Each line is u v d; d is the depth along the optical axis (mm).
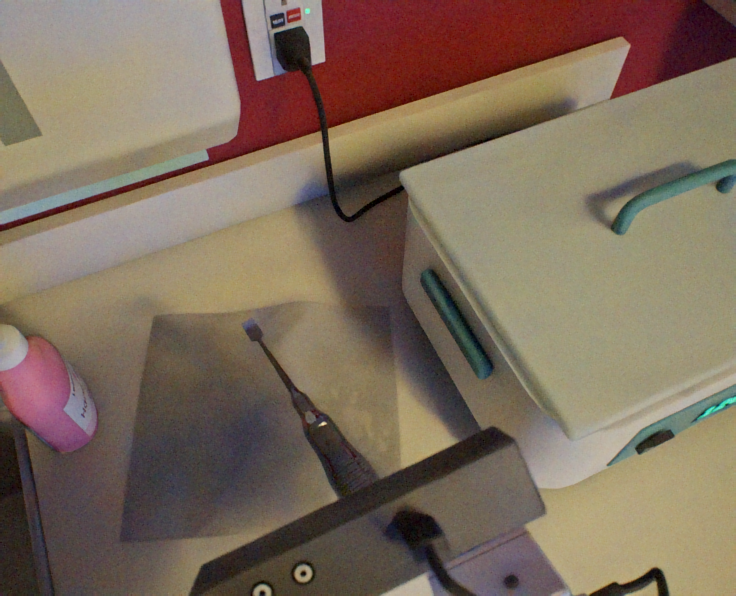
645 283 461
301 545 217
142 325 651
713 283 461
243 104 625
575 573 523
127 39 390
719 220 492
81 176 474
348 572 219
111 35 384
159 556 531
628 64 829
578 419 406
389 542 220
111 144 443
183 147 497
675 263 471
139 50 399
